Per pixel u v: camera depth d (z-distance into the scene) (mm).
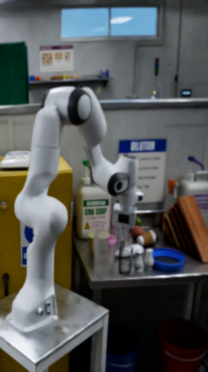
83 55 7652
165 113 2078
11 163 1765
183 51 7596
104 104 2060
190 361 1991
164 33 7471
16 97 2943
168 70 7716
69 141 2129
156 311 2450
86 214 2092
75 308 1549
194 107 2066
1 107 2070
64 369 2015
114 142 2129
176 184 2074
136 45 7579
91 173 1678
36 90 7866
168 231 2033
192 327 2171
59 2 7353
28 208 1391
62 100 1314
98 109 1404
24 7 7385
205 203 2069
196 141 2122
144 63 7683
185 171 2175
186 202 1922
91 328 1466
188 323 2190
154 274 1735
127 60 7670
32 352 1321
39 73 7764
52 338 1383
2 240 1800
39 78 7537
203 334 2092
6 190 1729
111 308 2443
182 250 1945
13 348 1368
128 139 2124
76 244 2096
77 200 2148
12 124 2101
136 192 1669
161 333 2200
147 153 2142
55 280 1861
